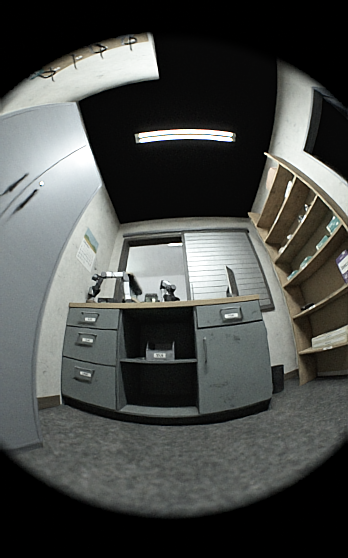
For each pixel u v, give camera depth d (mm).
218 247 2067
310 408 356
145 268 9302
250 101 706
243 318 979
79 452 231
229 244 2083
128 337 1176
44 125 277
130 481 134
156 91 741
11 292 329
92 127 1040
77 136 565
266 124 932
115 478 135
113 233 2269
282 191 1242
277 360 1241
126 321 1177
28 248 420
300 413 372
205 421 683
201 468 220
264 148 1261
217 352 881
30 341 380
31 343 382
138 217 2464
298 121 518
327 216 744
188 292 1753
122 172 1708
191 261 1980
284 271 1400
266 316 1532
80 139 607
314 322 991
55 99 338
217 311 1028
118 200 2122
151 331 1571
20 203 339
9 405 149
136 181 1861
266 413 573
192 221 2436
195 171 1742
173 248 7729
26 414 196
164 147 1432
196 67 408
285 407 538
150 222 2504
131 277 5622
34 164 344
